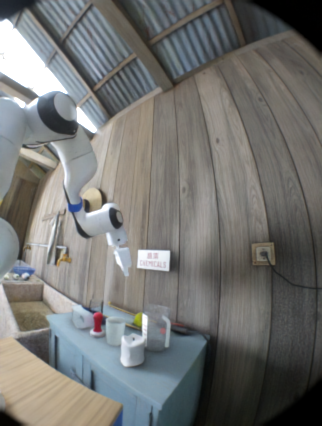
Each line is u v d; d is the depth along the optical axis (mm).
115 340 465
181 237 727
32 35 960
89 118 1747
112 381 299
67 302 1101
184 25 780
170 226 776
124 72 1214
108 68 1213
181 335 522
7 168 221
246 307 476
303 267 391
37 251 2017
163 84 1041
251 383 362
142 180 990
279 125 534
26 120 259
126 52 1051
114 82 1316
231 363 433
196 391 398
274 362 347
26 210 2890
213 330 520
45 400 187
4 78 889
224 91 760
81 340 432
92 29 910
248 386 363
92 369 349
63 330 475
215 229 636
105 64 1183
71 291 1203
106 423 165
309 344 302
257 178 568
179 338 498
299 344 322
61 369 455
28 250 2385
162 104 1089
